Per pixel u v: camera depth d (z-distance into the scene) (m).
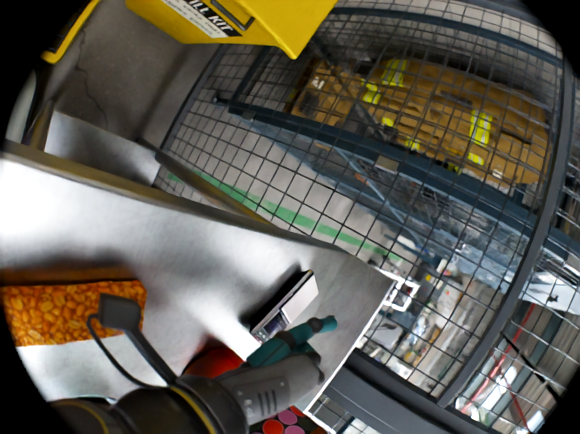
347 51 1.182
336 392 0.441
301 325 0.217
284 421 0.217
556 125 0.451
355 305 0.434
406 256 6.015
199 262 0.215
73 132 0.512
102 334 0.145
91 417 0.074
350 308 0.437
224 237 0.226
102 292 0.128
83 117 0.673
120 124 0.805
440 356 8.540
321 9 0.540
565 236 0.407
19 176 0.081
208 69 0.862
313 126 0.791
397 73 0.776
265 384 0.163
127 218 0.149
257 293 0.301
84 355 0.148
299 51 0.569
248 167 1.412
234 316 0.287
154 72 0.806
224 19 0.515
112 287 0.148
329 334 0.445
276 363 0.180
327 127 0.767
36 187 0.092
